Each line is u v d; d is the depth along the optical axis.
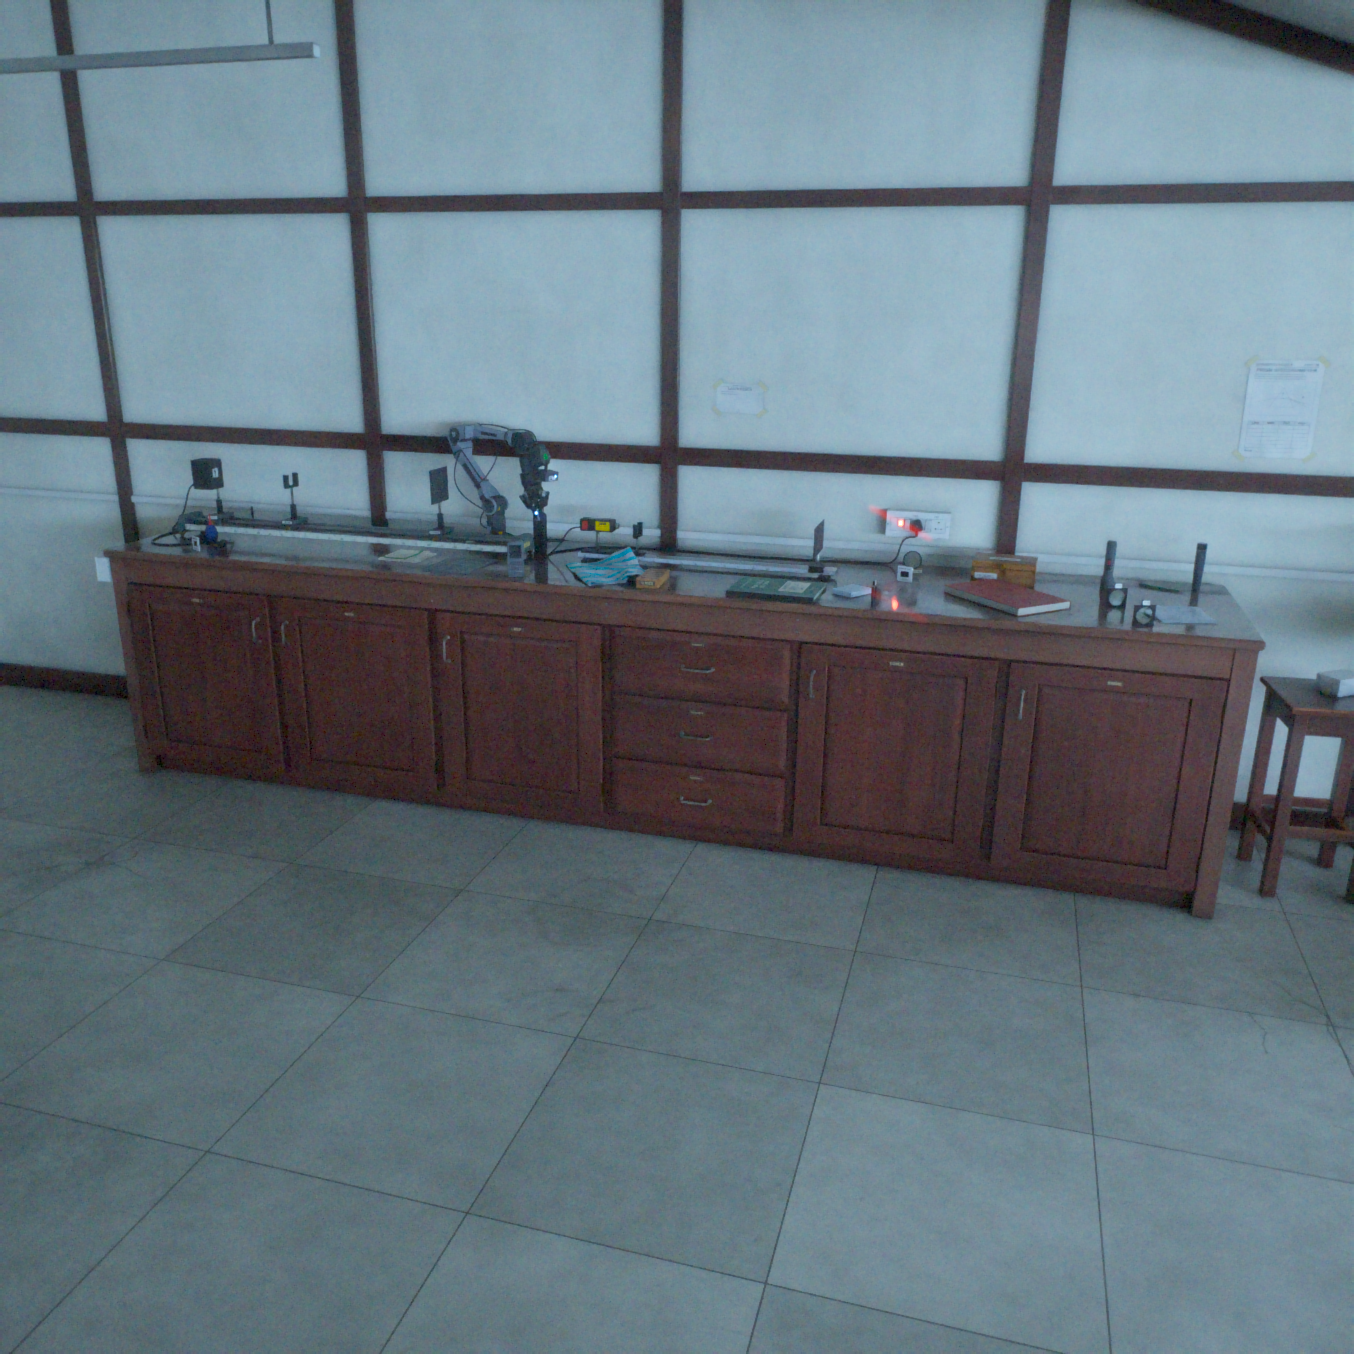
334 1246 2.191
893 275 3.798
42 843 3.801
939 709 3.436
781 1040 2.822
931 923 3.368
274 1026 2.855
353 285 4.335
